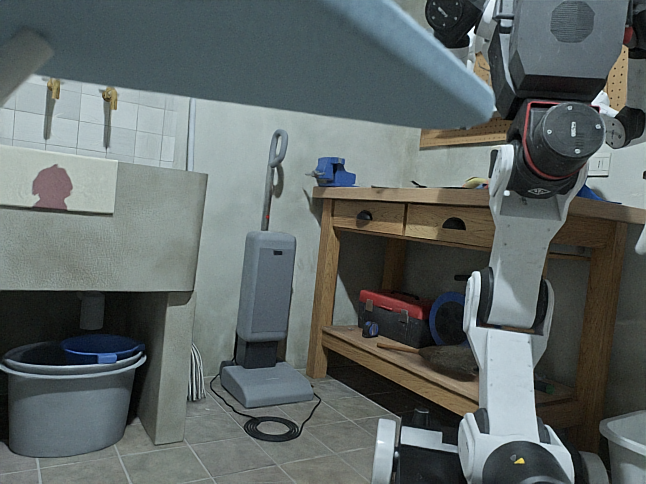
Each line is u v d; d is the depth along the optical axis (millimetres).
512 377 1184
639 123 1239
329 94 412
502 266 1216
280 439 1691
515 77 1082
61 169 1321
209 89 440
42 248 1322
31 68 325
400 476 1186
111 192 1388
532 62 1025
